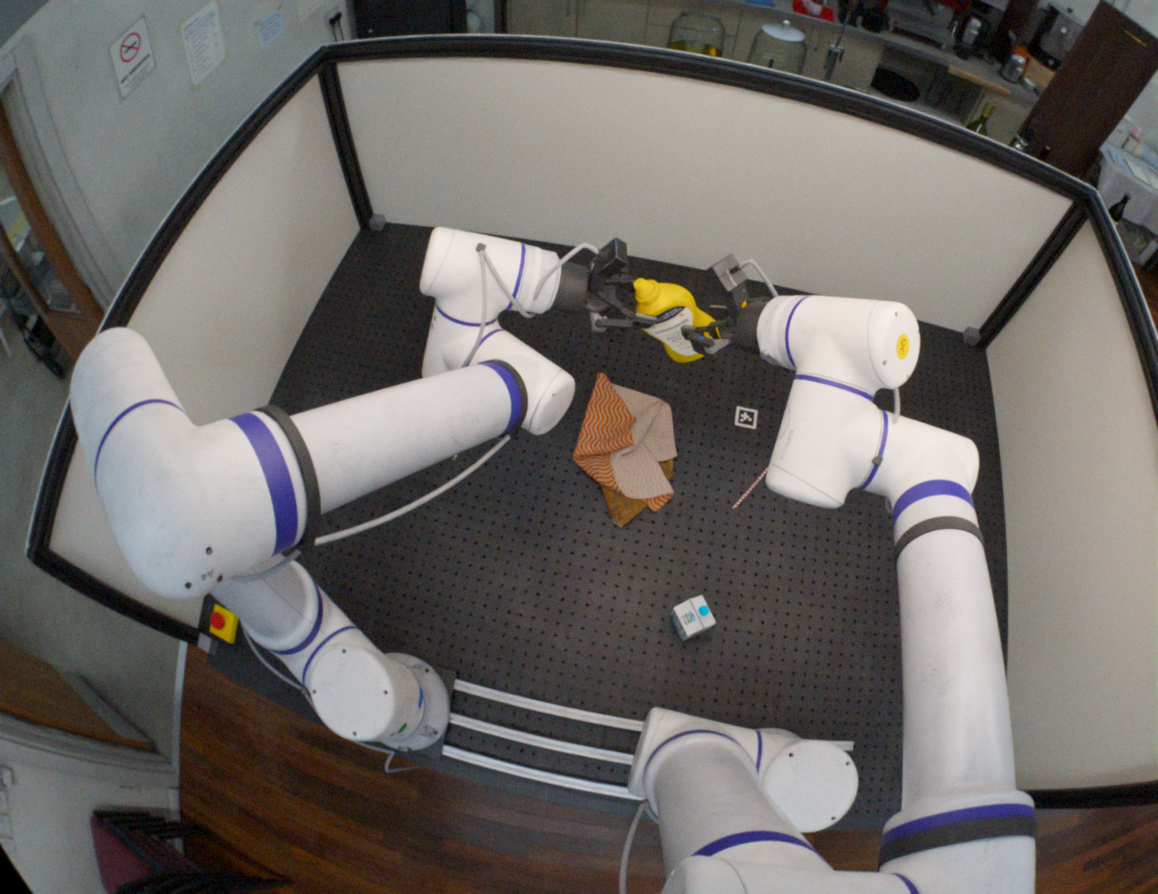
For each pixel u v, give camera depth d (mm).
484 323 771
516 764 974
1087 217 1147
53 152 582
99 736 891
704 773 575
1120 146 3127
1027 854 279
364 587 1087
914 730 421
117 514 265
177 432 331
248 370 1126
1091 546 1007
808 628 1204
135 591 706
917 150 1169
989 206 1252
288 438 420
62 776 490
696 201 1411
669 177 1355
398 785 1568
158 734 1311
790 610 1207
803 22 2701
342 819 1438
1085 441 1101
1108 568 933
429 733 939
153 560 275
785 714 1097
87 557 554
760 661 1147
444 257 752
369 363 1337
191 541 302
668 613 1171
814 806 746
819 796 755
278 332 1233
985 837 291
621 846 1606
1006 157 1081
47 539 416
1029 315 1413
